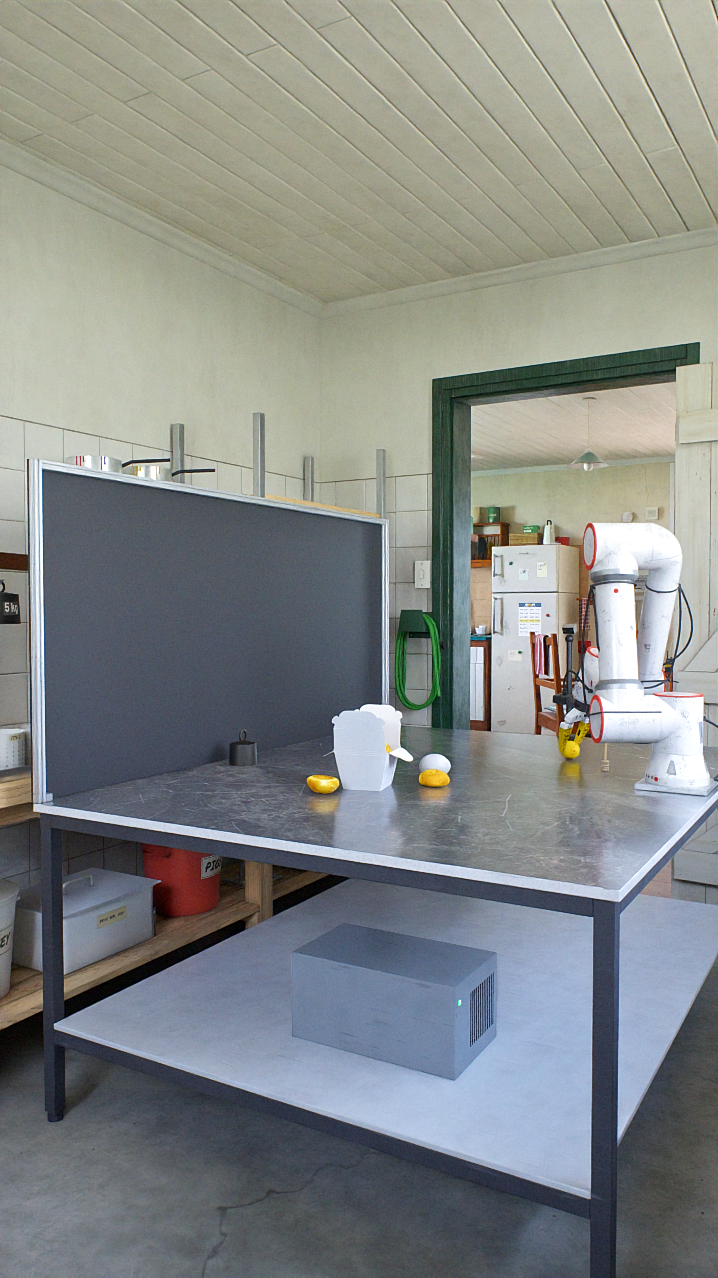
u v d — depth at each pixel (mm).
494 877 1535
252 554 2776
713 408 3303
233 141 2689
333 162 2822
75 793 2191
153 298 3285
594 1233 1478
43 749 2082
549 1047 1973
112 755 2293
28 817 2221
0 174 2728
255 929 2706
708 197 3057
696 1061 2382
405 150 2743
